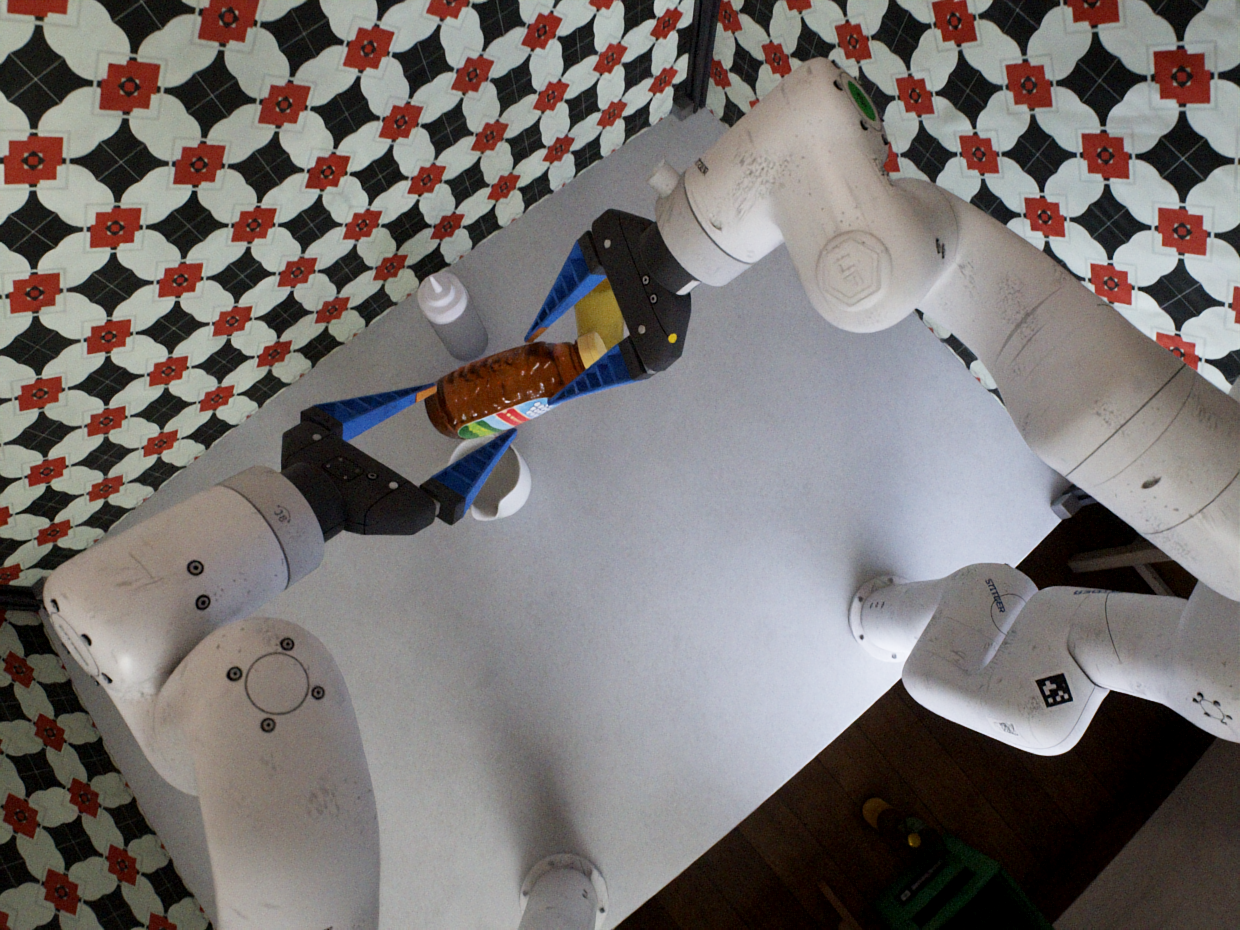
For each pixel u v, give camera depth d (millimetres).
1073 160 634
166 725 267
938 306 415
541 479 973
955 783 1601
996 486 957
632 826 865
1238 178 505
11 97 444
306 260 828
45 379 677
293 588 943
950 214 362
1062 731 491
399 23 642
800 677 904
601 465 975
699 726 892
